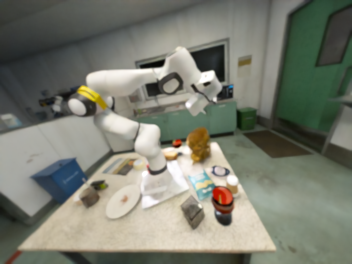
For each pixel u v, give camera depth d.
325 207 0.977
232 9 2.017
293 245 0.807
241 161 1.694
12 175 1.265
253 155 1.766
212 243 0.399
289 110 1.962
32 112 3.176
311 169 1.344
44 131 1.598
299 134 1.844
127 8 1.793
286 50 1.850
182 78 0.407
